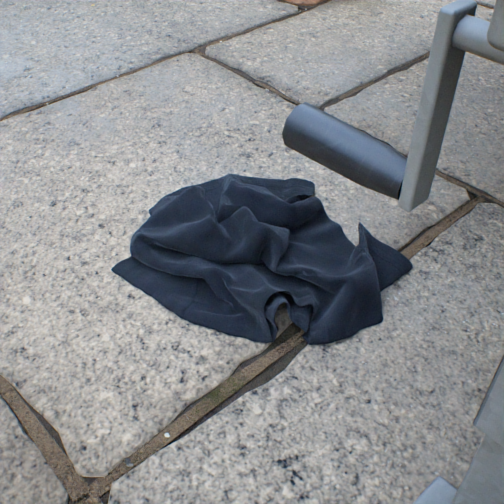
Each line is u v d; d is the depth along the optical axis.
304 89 1.011
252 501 0.490
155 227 0.711
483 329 0.629
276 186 0.803
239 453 0.521
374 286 0.632
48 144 0.875
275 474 0.507
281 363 0.598
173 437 0.534
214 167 0.838
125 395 0.563
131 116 0.936
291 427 0.540
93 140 0.884
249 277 0.647
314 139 0.327
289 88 1.013
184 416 0.549
